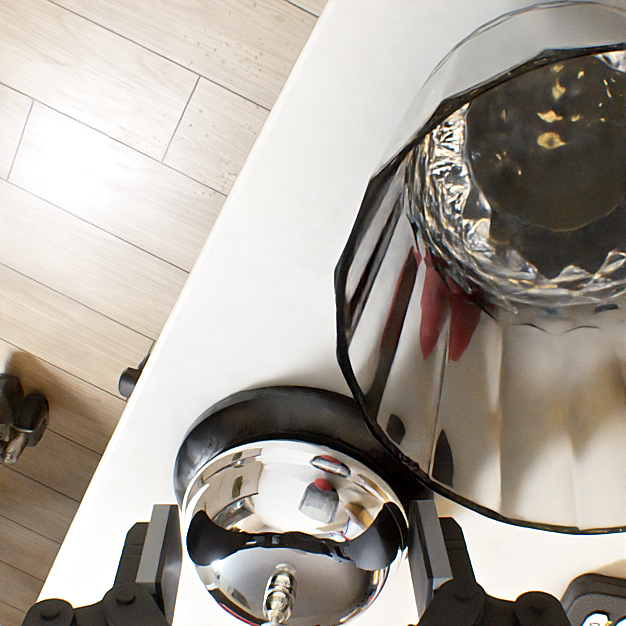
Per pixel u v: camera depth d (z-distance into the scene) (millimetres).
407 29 195
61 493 1353
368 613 302
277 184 220
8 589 1516
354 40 198
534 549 275
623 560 274
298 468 235
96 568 310
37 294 1152
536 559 278
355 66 201
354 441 248
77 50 964
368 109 206
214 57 950
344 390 251
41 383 1235
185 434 265
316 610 238
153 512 236
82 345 1188
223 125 992
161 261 1100
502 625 200
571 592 277
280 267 232
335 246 227
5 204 1084
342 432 248
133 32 945
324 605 236
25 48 969
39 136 1027
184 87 973
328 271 231
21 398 1237
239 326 244
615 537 269
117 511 291
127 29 944
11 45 969
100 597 319
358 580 233
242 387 255
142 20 937
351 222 223
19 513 1395
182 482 269
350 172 215
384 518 239
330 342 243
